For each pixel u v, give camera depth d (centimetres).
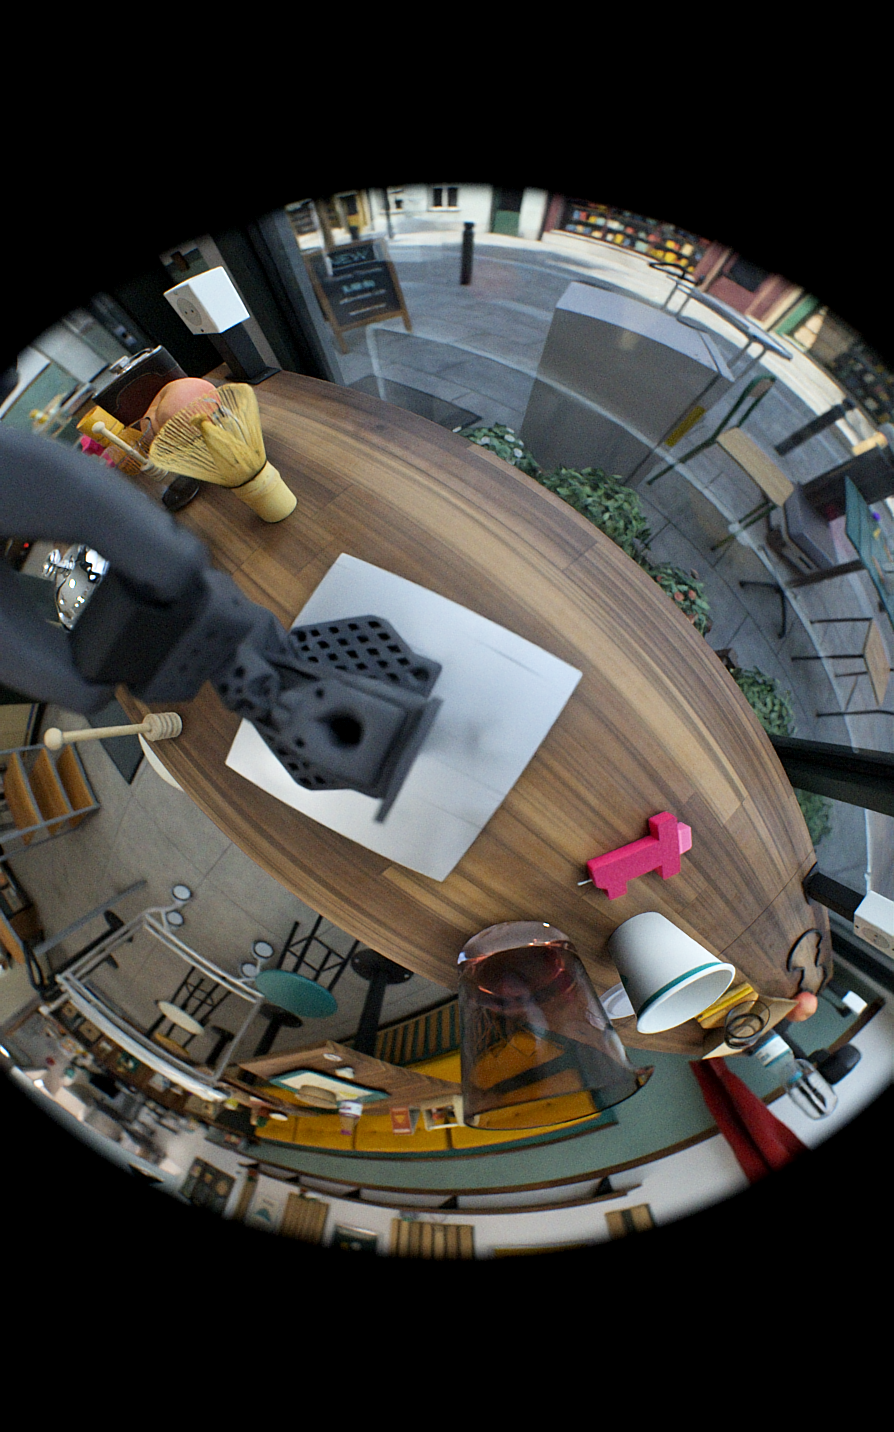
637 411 49.4
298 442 17.6
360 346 94.2
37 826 69.2
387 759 11.6
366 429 17.6
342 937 122.8
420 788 18.8
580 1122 41.1
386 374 98.6
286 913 121.7
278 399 16.9
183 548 5.6
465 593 19.0
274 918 122.1
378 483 18.2
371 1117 74.9
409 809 18.9
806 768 26.4
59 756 114.7
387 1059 95.3
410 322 82.7
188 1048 144.1
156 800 116.9
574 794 20.1
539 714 18.5
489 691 18.4
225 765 19.8
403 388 99.5
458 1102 47.4
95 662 5.5
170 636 7.5
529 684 18.4
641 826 20.4
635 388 41.2
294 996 78.0
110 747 113.7
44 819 92.2
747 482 104.2
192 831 118.2
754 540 108.0
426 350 96.1
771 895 21.5
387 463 18.0
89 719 112.4
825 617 111.3
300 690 11.2
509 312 88.7
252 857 20.4
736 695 19.6
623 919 21.1
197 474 9.9
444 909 20.7
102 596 5.2
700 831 20.5
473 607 19.1
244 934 123.3
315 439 17.6
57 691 5.0
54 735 8.8
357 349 94.6
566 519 18.5
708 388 29.9
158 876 120.7
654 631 19.2
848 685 115.0
